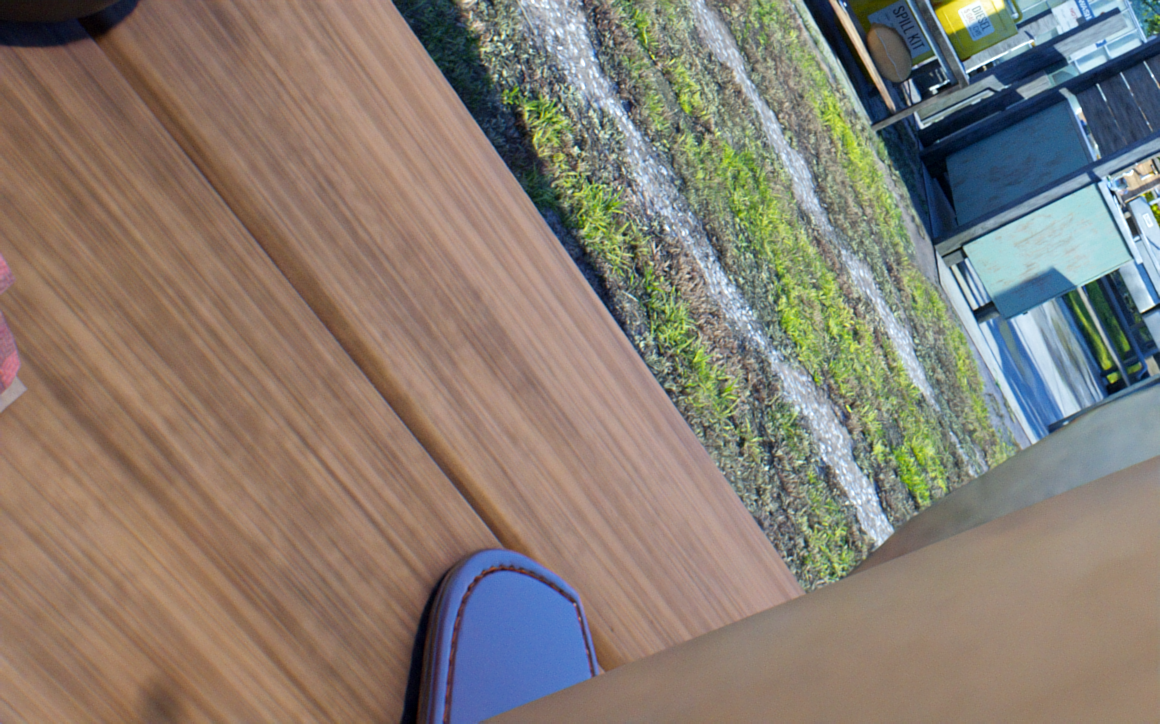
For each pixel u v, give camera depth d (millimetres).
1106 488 97
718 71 4352
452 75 2514
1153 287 11312
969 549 96
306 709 175
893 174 6608
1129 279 11252
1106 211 6846
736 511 338
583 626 242
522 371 269
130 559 160
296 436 197
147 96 203
